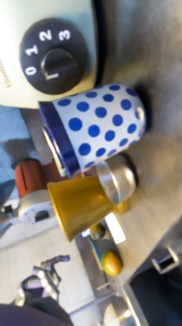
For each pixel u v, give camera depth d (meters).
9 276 1.540
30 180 0.678
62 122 0.149
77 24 0.184
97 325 0.941
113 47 0.195
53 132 0.144
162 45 0.132
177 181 0.172
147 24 0.139
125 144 0.175
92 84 0.245
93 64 0.216
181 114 0.138
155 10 0.127
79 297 1.411
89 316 1.337
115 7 0.168
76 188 0.329
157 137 0.177
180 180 0.167
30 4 0.168
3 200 1.004
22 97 0.233
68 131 0.148
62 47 0.183
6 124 0.800
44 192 0.639
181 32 0.115
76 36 0.182
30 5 0.168
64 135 0.147
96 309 1.358
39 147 0.926
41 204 0.611
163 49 0.133
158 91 0.153
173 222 0.206
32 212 0.627
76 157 0.156
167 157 0.173
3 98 0.235
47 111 0.150
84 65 0.206
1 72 0.198
